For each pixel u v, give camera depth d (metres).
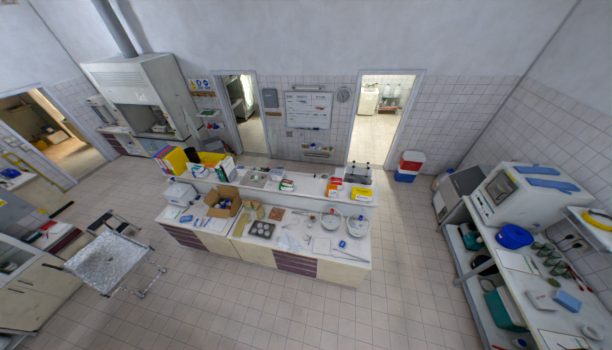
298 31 3.004
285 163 4.880
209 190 2.883
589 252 1.790
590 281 1.757
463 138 3.512
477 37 2.562
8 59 3.609
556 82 2.281
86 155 5.813
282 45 3.193
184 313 2.579
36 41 3.898
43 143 6.230
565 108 2.144
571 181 1.869
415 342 2.215
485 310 2.217
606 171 1.750
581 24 2.108
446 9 2.455
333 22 2.822
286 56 3.294
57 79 4.248
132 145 5.354
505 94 2.908
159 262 3.136
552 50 2.377
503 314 2.036
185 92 4.161
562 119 2.159
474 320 2.327
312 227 2.407
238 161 5.076
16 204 2.307
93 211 4.076
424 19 2.567
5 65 3.586
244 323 2.455
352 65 3.145
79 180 4.911
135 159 5.472
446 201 3.109
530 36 2.439
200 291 2.769
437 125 3.466
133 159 5.479
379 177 4.279
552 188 1.821
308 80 3.473
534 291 1.755
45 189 3.818
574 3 2.180
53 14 3.801
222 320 2.493
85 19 3.711
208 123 4.632
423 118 3.441
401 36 2.744
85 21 3.739
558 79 2.264
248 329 2.405
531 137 2.484
